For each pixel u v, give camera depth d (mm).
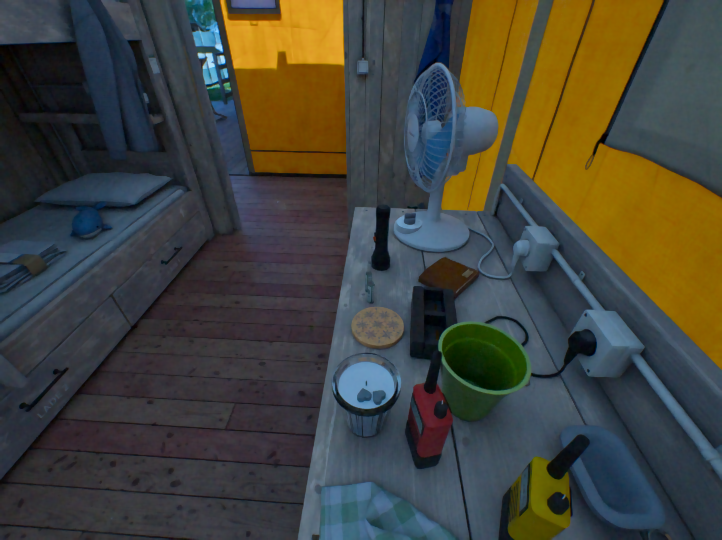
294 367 1548
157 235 1874
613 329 444
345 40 1736
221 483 1149
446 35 1595
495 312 638
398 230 859
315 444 432
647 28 566
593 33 713
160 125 2022
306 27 2751
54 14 1241
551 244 626
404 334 590
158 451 1236
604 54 674
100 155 2167
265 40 2822
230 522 1058
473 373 501
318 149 3376
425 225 849
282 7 2675
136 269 1720
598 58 693
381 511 355
